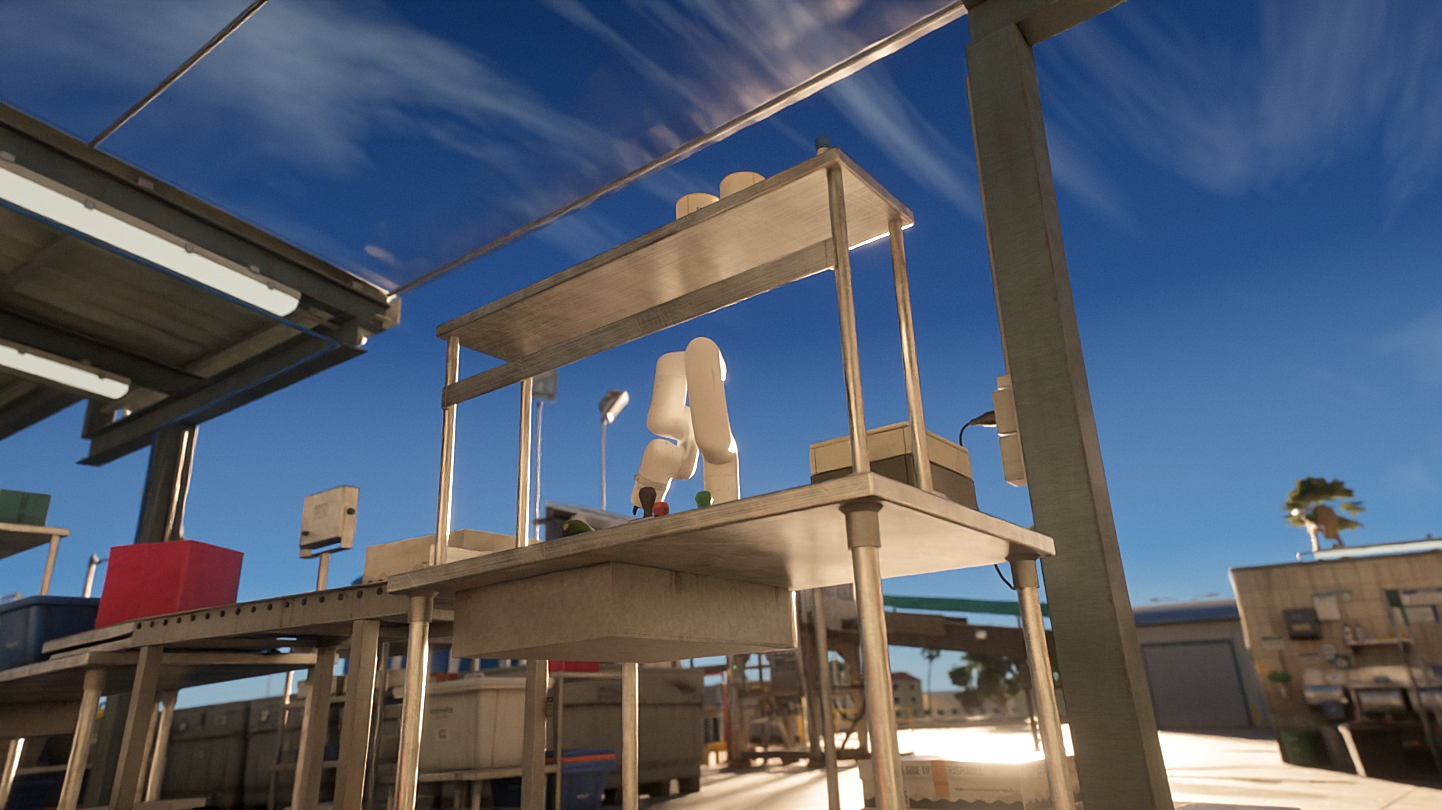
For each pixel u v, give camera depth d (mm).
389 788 4752
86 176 3753
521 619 1819
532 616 1802
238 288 4074
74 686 3357
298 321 4840
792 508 1376
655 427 2123
